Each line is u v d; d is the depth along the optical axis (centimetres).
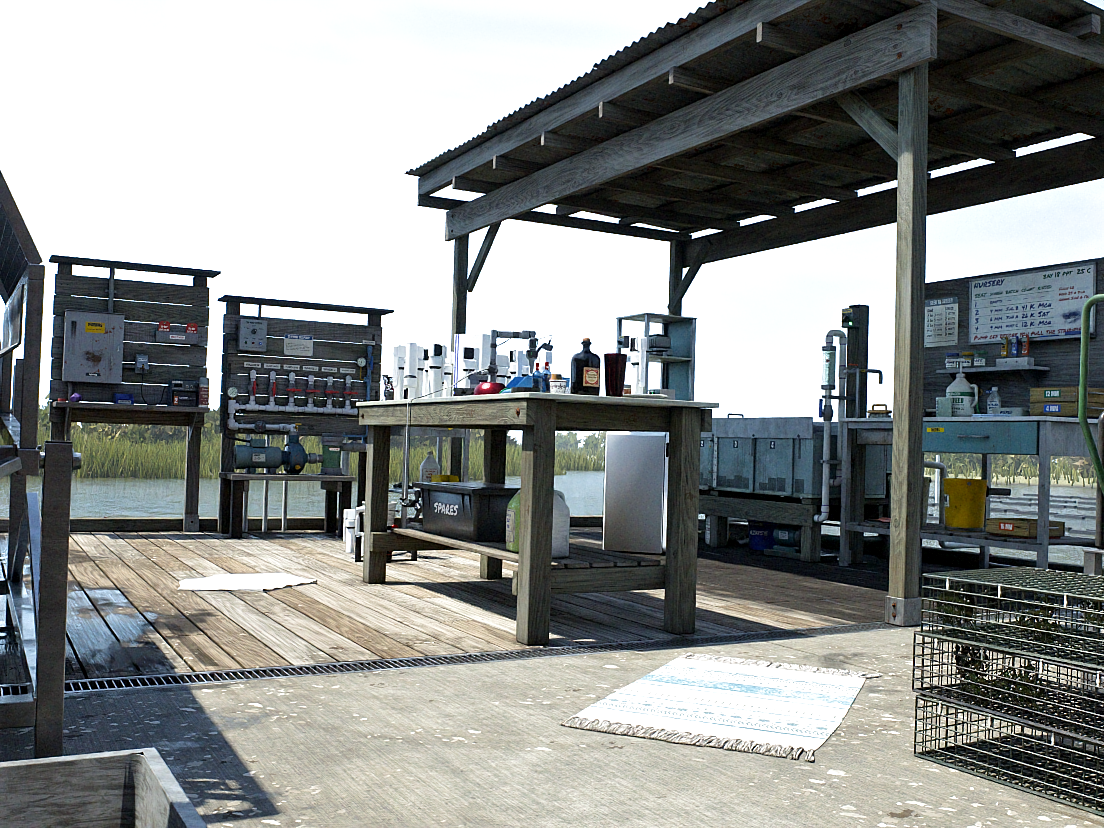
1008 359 601.5
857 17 497.4
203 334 741.2
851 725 268.0
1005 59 506.0
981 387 633.3
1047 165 616.5
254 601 439.2
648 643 377.1
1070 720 208.4
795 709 282.2
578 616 429.4
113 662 313.5
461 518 460.1
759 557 684.8
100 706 262.8
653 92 616.9
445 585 507.6
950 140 625.4
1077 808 206.5
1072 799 212.4
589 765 228.5
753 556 690.2
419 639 367.8
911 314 428.8
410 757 230.2
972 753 243.6
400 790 208.1
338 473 749.8
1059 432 540.3
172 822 117.5
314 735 244.6
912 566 428.2
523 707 277.4
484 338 506.6
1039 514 528.9
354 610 425.1
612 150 627.2
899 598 427.2
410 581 517.9
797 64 487.5
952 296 654.7
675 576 394.2
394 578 527.1
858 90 584.4
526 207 721.9
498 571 537.4
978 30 497.0
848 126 590.0
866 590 534.3
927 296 672.1
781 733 257.7
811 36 484.2
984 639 235.1
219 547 643.2
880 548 700.8
